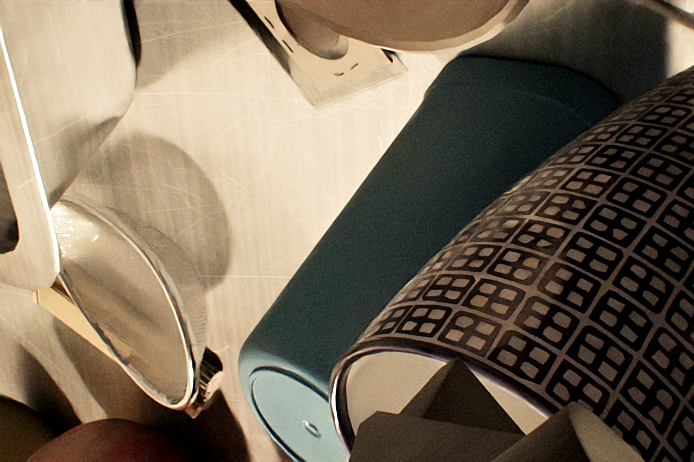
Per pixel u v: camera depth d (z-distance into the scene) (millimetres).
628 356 356
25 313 817
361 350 377
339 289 459
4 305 826
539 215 380
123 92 609
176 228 678
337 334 451
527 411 437
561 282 364
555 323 358
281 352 453
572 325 358
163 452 770
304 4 431
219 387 743
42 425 866
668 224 373
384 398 414
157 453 768
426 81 526
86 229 725
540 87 483
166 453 770
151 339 709
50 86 571
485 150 475
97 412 840
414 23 418
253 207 633
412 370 419
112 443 768
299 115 578
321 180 595
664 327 360
